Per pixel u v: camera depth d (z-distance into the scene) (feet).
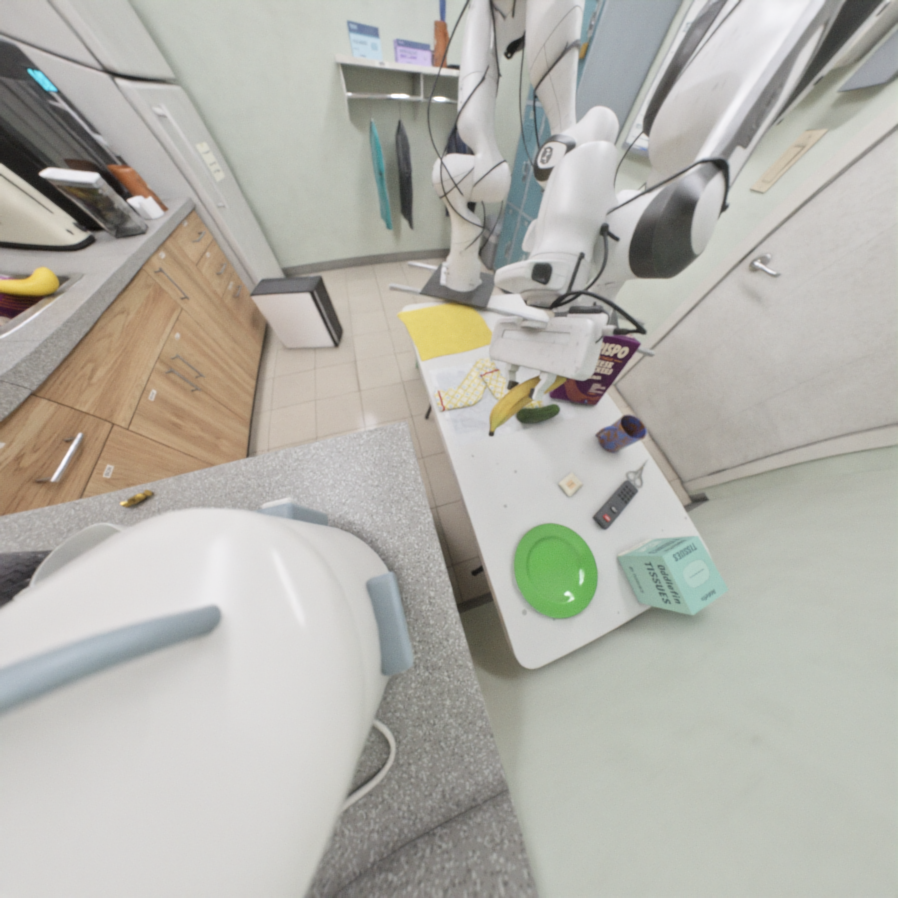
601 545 1.625
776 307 2.612
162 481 1.108
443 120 4.944
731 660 0.881
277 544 0.437
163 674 0.281
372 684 0.455
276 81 3.869
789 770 0.562
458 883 0.517
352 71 3.996
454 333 2.585
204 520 0.434
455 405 2.087
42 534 0.937
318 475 1.191
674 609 1.189
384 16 3.663
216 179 3.721
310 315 4.802
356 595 0.531
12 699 0.192
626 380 5.310
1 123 2.029
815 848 0.480
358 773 0.679
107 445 1.840
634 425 1.854
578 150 0.662
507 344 1.190
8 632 0.300
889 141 1.951
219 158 3.921
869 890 0.451
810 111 2.180
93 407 1.786
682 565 1.202
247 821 0.236
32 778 0.239
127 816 0.228
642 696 0.901
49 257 2.150
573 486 1.795
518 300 3.000
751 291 2.795
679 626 1.248
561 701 1.055
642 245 0.719
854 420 2.273
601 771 0.674
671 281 3.762
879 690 0.666
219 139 4.218
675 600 1.176
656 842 0.513
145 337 2.383
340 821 0.622
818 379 2.433
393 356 5.675
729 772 0.579
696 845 0.499
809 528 1.612
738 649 0.917
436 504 4.082
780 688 0.719
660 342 4.305
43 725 0.254
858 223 2.062
